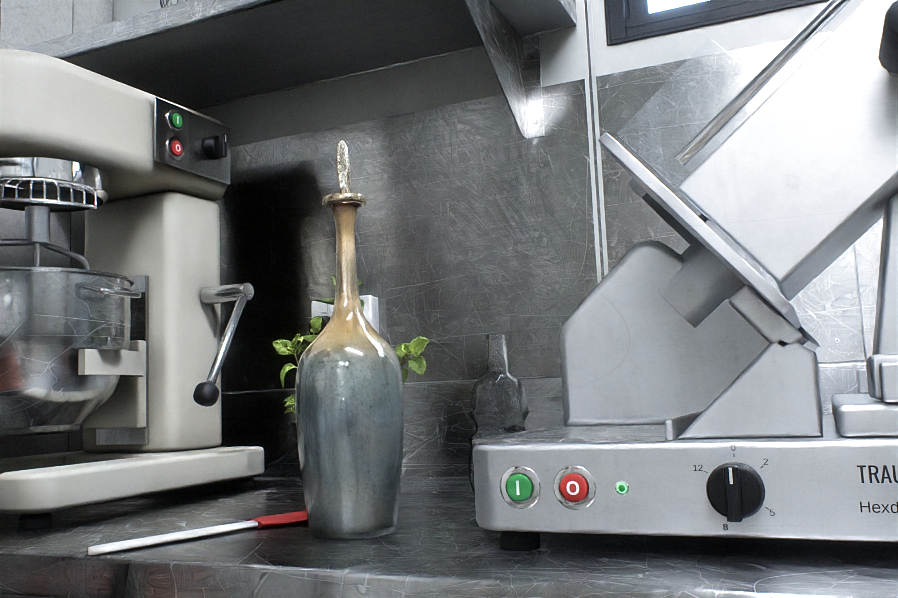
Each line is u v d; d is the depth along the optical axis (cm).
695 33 121.9
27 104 106.5
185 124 128.2
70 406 109.4
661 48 123.7
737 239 60.1
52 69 109.0
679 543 69.4
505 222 131.3
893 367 57.9
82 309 108.0
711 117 119.8
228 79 145.3
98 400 113.2
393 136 141.0
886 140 56.8
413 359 105.4
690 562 61.8
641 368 90.0
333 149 145.7
